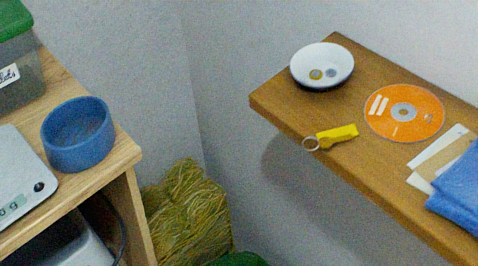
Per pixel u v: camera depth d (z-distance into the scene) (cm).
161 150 169.0
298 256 154.4
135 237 119.7
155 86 159.1
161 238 151.8
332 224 133.8
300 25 114.2
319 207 135.5
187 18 153.2
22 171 99.2
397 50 95.6
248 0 125.9
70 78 120.2
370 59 98.4
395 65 96.3
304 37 114.6
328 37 104.6
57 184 96.1
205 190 159.7
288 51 121.0
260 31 126.8
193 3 147.2
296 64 97.0
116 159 100.9
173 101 165.4
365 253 127.2
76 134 105.8
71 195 96.3
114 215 127.8
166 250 153.4
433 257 108.9
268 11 121.3
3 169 100.2
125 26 146.1
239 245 185.0
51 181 96.4
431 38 88.9
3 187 97.0
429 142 83.0
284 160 140.4
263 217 162.8
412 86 91.8
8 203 94.2
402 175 79.4
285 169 141.7
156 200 162.3
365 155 82.9
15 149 103.5
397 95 90.8
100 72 145.9
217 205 161.3
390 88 92.2
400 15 92.1
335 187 126.6
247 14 128.4
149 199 159.7
